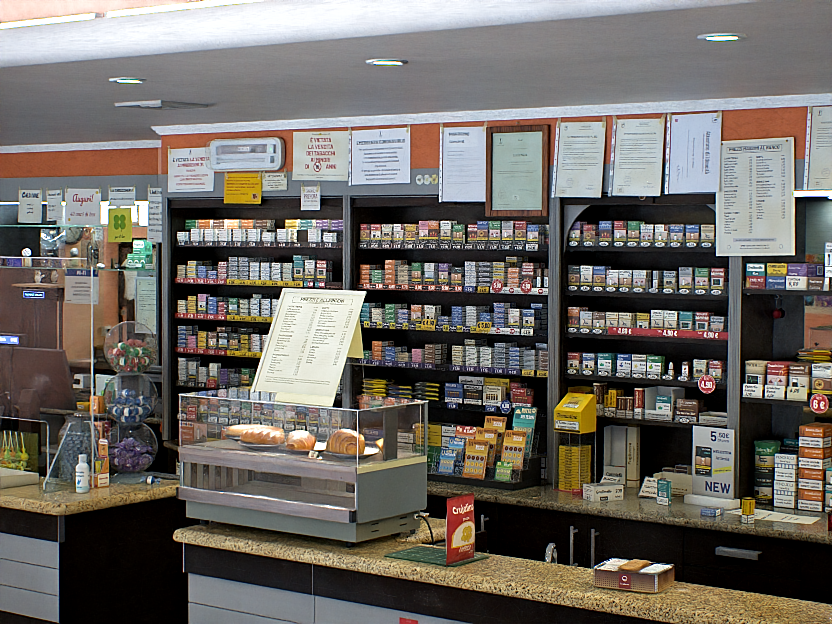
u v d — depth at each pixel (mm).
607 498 6306
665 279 6455
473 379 7099
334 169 7367
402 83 5594
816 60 4796
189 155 7907
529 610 4172
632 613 3966
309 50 4582
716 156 6225
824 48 4483
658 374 6488
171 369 8082
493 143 6841
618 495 6325
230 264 7853
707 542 5903
